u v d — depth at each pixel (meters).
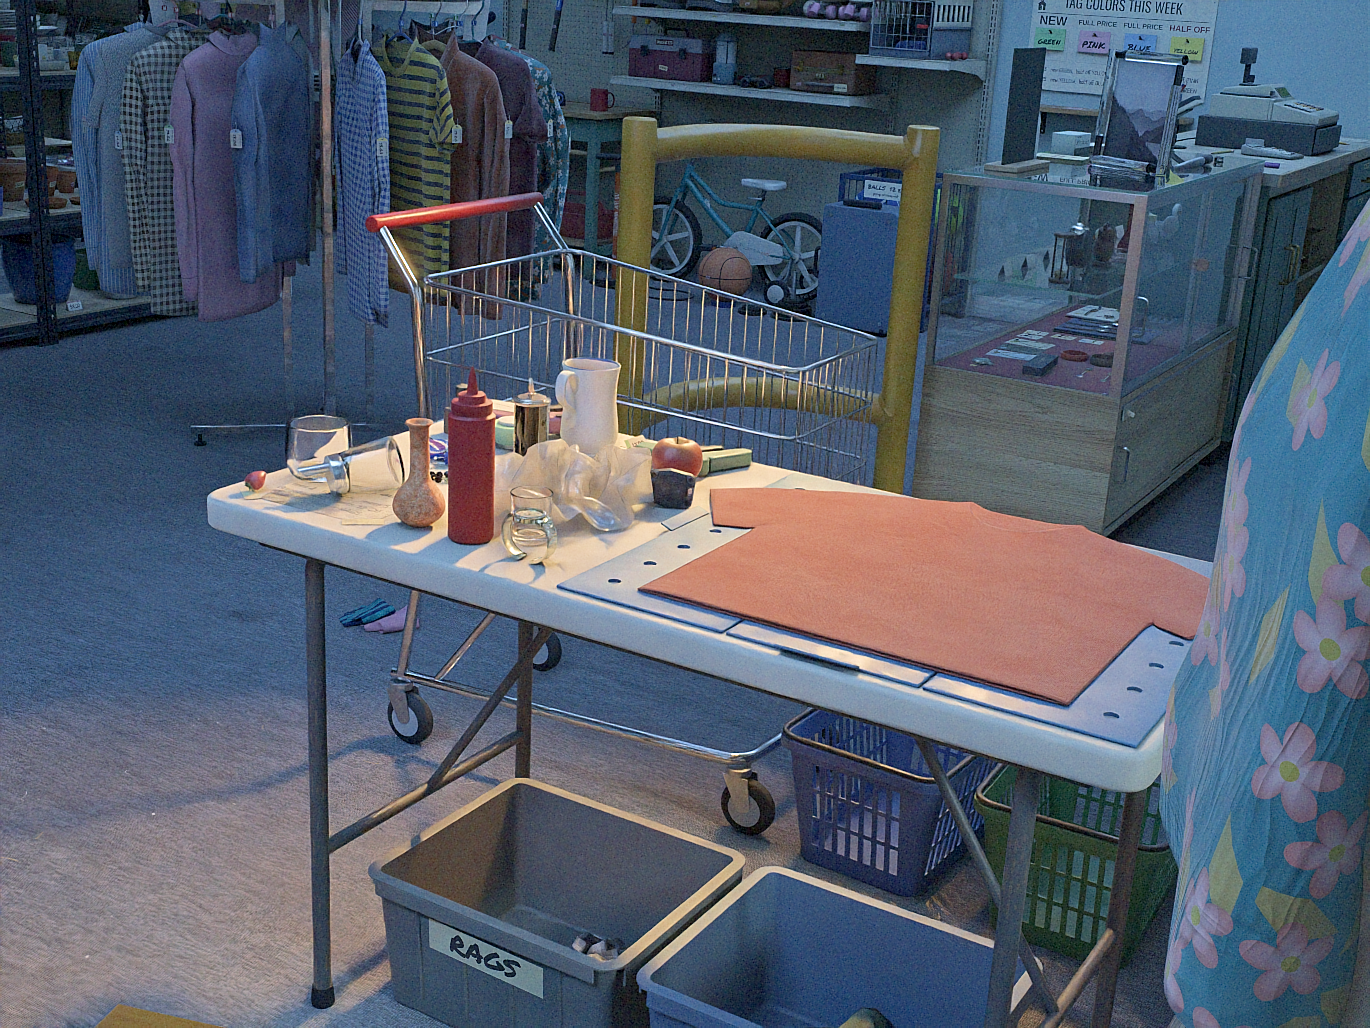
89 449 4.767
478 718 2.337
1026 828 1.658
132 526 4.161
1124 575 1.955
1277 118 5.526
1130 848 2.108
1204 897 0.558
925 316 7.318
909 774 2.558
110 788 2.873
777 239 7.740
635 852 2.439
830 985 2.303
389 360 6.001
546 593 1.830
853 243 6.790
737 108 7.683
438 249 4.308
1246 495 0.561
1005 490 4.264
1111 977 2.168
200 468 4.649
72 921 2.479
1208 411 4.976
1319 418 0.514
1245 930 0.546
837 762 2.626
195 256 4.196
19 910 2.500
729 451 2.322
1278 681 0.521
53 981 2.335
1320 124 5.491
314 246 4.958
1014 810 1.659
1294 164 5.192
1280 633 0.523
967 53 7.016
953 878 2.732
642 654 1.837
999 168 4.158
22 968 2.360
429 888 2.376
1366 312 0.501
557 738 3.149
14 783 2.872
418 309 2.801
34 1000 2.291
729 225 7.856
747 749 3.146
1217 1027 0.562
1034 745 1.558
